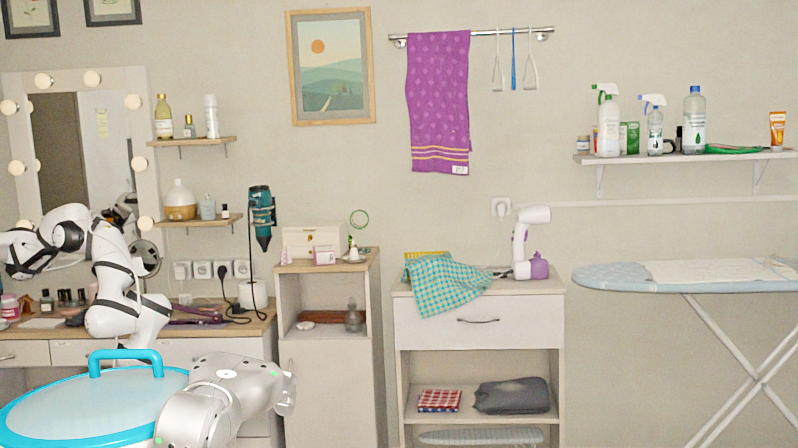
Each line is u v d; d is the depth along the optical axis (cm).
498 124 290.4
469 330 266.3
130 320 222.6
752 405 301.1
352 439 281.0
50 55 301.4
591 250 295.8
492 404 278.8
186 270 307.7
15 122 303.9
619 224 293.1
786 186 284.9
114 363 224.3
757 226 288.5
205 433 59.9
